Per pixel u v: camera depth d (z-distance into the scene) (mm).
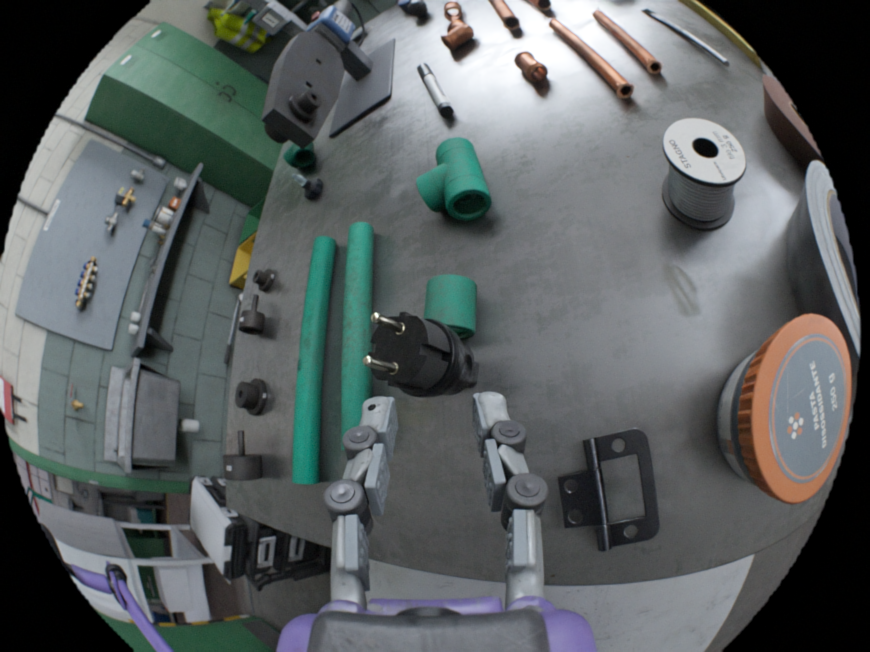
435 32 389
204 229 1846
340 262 325
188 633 951
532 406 186
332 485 92
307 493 269
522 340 200
